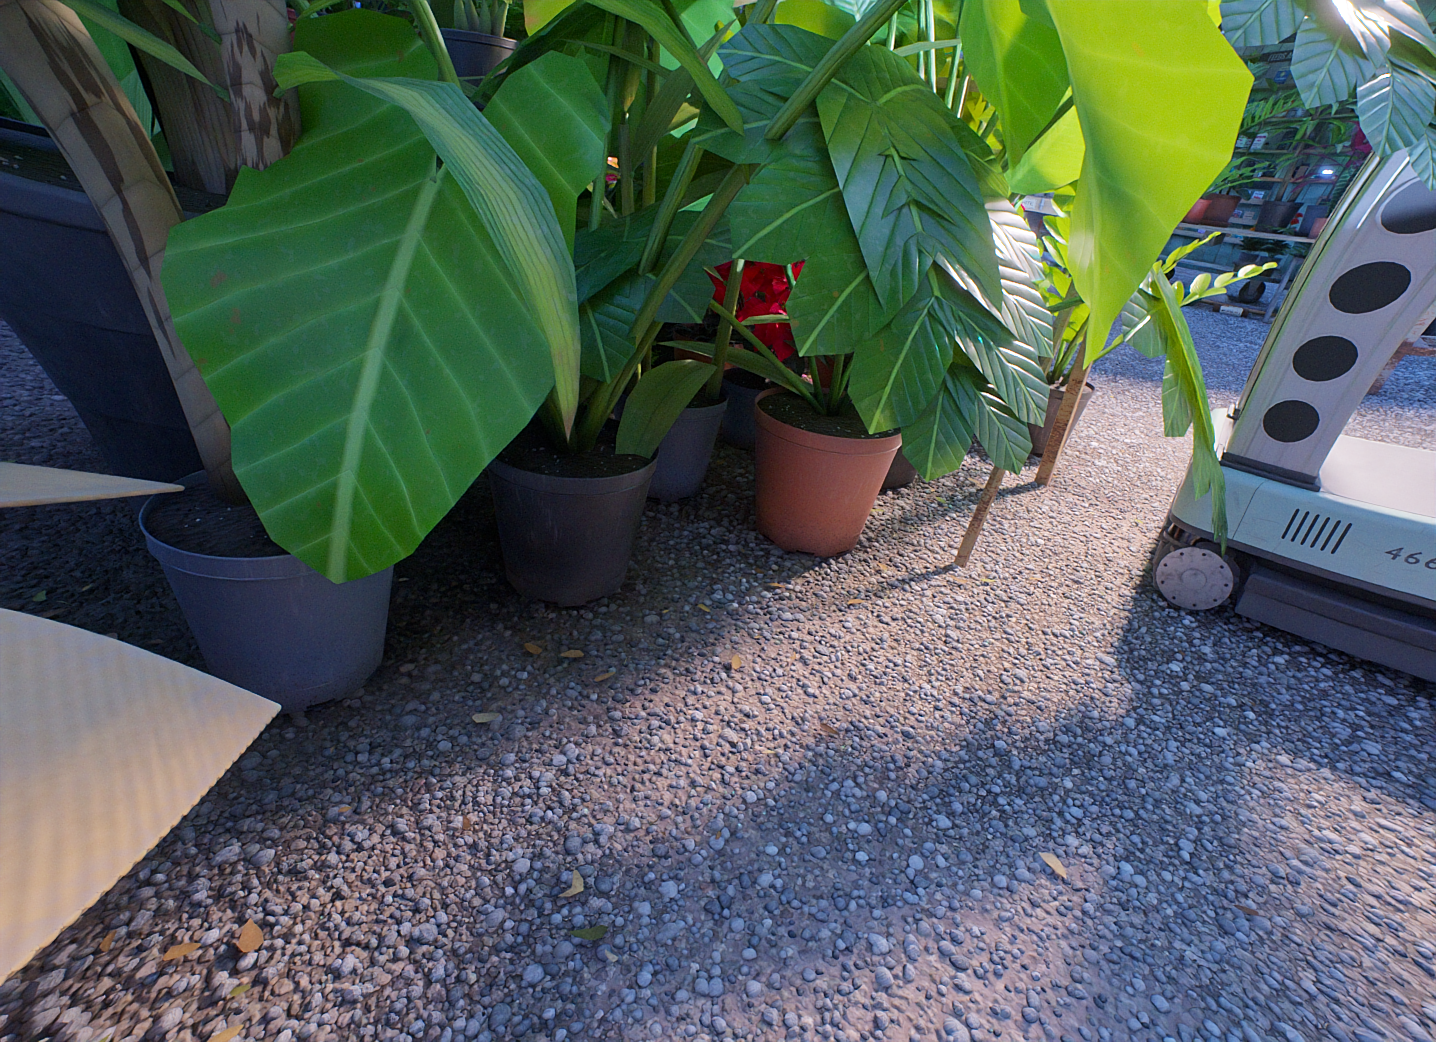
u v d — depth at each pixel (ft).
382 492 1.810
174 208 2.259
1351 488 3.853
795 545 4.207
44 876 0.981
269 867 2.187
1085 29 1.509
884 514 4.894
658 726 2.899
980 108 6.294
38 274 2.660
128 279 2.624
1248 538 3.915
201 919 2.054
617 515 3.309
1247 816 2.878
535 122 1.815
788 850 2.463
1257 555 3.921
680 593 3.737
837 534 4.165
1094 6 1.442
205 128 3.030
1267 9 2.203
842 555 4.320
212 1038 1.820
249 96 1.821
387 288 1.839
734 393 5.339
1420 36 2.380
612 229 3.441
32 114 4.093
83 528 3.583
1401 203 3.374
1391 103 2.165
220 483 2.572
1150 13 1.327
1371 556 3.665
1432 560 3.571
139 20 2.958
